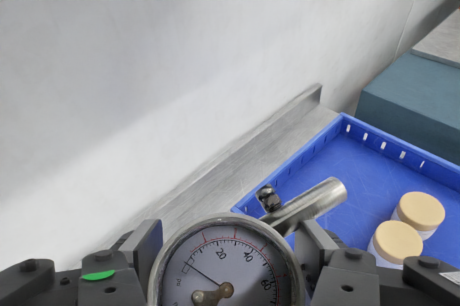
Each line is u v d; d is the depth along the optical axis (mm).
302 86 648
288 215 128
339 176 546
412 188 518
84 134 352
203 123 487
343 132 610
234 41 445
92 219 425
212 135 518
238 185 558
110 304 60
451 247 446
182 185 502
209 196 547
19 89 284
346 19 637
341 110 873
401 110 615
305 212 129
